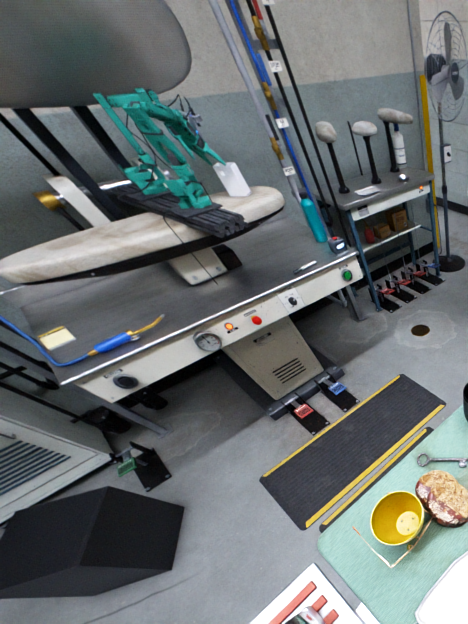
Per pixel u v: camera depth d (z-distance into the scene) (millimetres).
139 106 828
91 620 1176
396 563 463
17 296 1098
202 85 1341
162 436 1683
